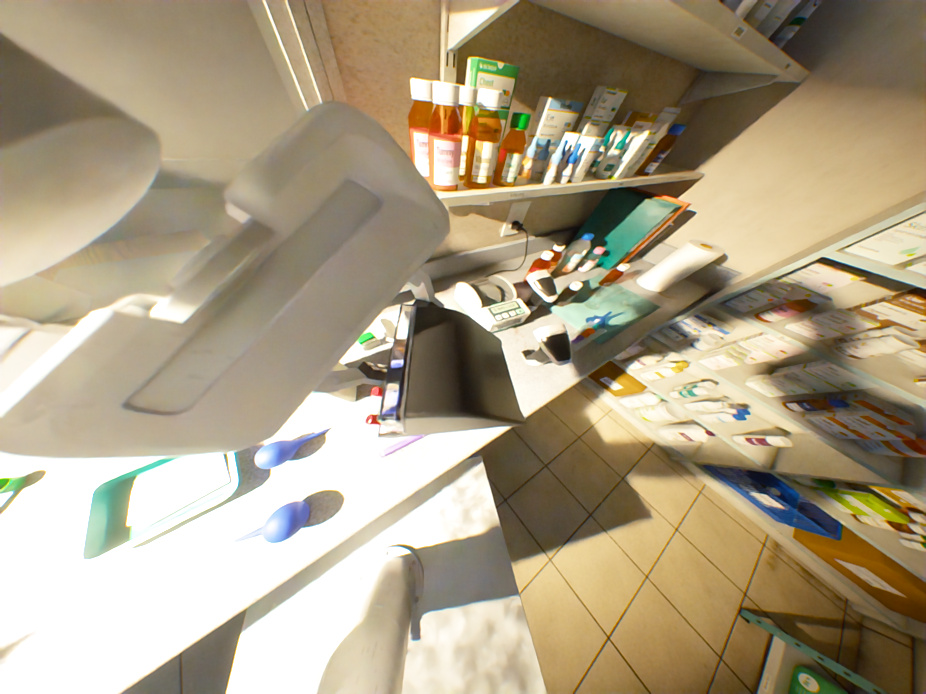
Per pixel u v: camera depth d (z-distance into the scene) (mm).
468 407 98
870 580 793
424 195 101
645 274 822
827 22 489
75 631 239
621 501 1039
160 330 66
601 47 401
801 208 636
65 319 341
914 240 432
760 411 968
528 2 308
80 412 62
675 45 393
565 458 1142
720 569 913
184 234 958
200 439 86
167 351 69
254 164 59
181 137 996
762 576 911
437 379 103
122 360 63
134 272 498
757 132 624
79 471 327
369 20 257
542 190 411
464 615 363
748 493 973
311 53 241
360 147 75
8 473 318
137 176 68
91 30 731
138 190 75
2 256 52
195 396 81
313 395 330
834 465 728
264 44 904
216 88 935
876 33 461
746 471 1081
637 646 760
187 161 1051
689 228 838
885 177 528
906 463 633
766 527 996
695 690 712
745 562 935
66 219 59
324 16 226
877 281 599
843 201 583
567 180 437
